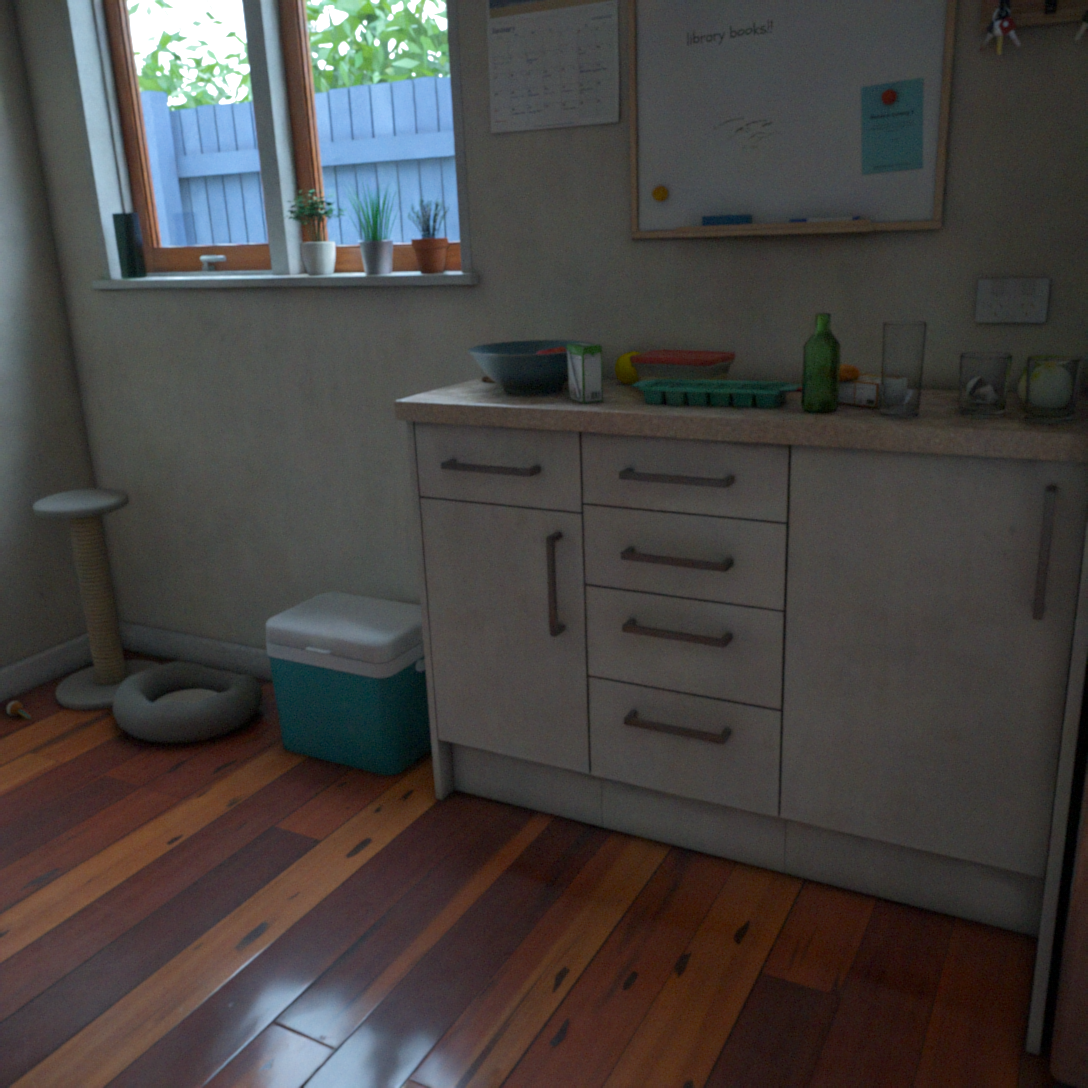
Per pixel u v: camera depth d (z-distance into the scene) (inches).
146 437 117.67
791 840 78.67
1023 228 71.07
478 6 85.10
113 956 73.56
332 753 99.02
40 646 119.81
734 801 77.79
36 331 115.22
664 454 72.74
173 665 113.42
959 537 64.86
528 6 83.04
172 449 116.22
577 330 88.88
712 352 80.32
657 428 71.59
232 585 117.67
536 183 86.96
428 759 99.26
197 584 120.40
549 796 88.58
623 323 86.73
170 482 117.84
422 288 95.04
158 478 118.59
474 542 82.54
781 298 80.04
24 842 88.11
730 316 82.30
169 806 92.82
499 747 87.13
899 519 66.30
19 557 116.28
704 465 71.56
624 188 83.51
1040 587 61.92
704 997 67.43
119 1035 66.19
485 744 87.76
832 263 77.57
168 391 114.02
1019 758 66.87
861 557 68.14
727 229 78.11
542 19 82.72
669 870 80.78
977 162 71.28
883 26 71.29
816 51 73.69
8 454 113.81
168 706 103.12
